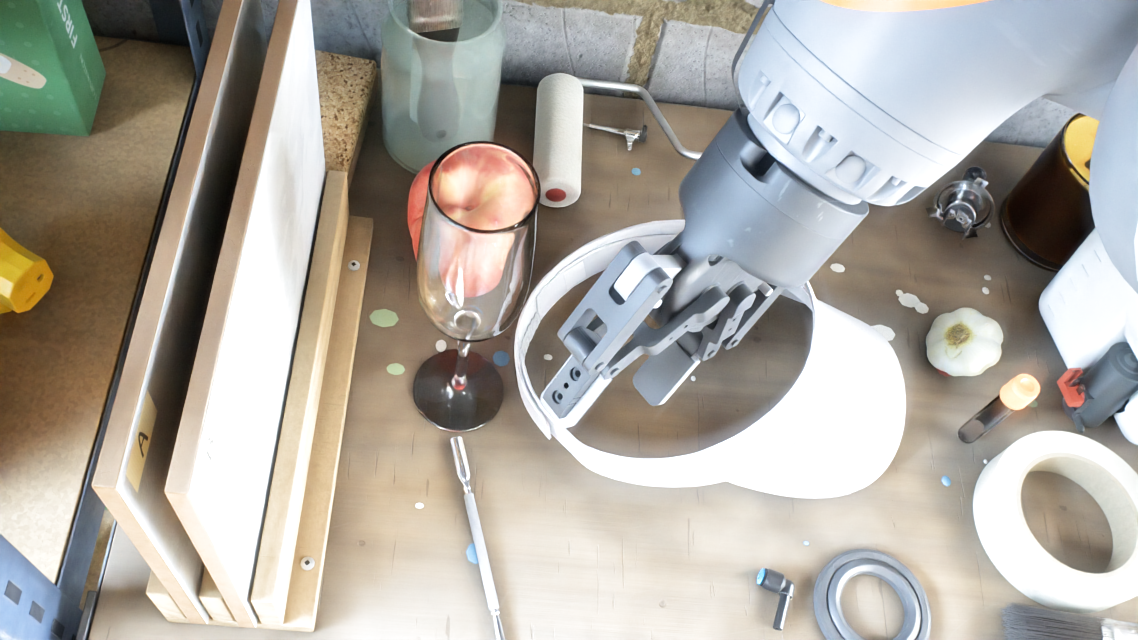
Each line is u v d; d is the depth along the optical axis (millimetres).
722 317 507
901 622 615
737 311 496
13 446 599
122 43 755
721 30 740
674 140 751
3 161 693
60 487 591
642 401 666
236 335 429
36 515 581
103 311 648
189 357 458
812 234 437
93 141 710
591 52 765
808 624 608
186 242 434
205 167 453
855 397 631
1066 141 709
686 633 596
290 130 511
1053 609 614
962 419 690
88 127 707
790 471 620
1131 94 258
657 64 773
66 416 612
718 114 796
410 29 653
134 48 754
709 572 615
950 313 700
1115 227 273
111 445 378
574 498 627
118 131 717
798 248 441
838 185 418
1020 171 807
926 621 611
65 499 588
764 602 611
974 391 702
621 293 442
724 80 784
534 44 760
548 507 622
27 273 597
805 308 718
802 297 648
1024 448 656
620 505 629
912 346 713
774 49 413
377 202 715
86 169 698
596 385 483
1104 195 274
